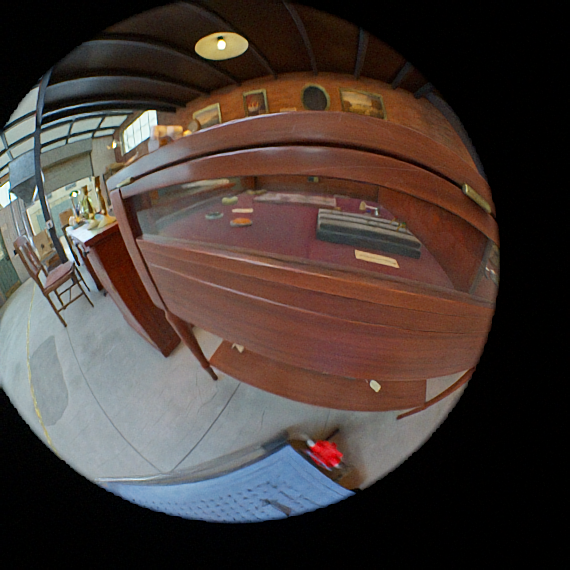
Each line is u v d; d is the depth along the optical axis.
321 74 0.958
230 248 0.163
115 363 0.706
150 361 0.754
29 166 0.605
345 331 0.127
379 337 0.108
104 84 0.631
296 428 0.392
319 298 0.126
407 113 0.567
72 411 0.286
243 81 1.516
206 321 0.257
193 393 0.600
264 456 0.249
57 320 0.946
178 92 1.603
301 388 0.421
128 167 0.157
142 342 0.871
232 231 0.251
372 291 0.094
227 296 0.189
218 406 0.540
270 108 1.680
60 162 2.253
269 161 0.091
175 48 0.505
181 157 0.117
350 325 0.121
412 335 0.082
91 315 1.064
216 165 0.109
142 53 0.418
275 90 1.455
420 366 0.079
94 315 1.067
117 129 3.253
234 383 0.644
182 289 0.239
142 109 1.700
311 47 0.452
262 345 0.212
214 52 0.493
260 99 1.636
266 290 0.153
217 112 2.034
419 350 0.079
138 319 0.620
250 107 1.783
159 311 0.724
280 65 0.989
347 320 0.121
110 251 0.479
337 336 0.136
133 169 0.154
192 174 0.124
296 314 0.149
